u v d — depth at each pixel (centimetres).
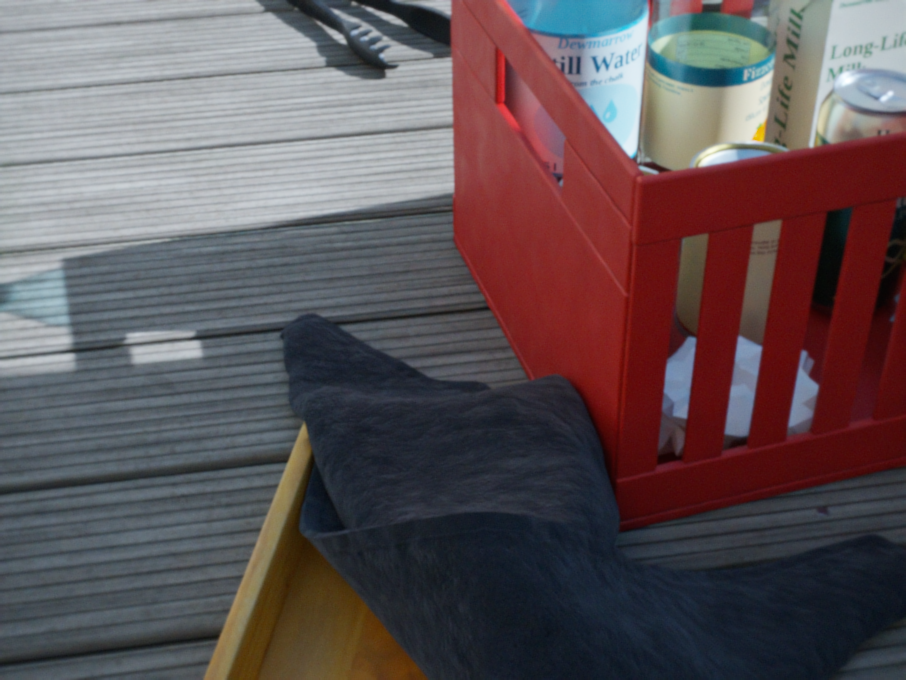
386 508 64.7
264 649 65.4
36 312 90.1
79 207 100.6
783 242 64.4
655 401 68.2
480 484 65.6
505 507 63.6
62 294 91.7
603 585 60.7
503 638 56.9
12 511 75.3
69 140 108.5
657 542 72.7
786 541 72.6
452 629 58.4
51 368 85.3
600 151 63.8
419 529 59.5
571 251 70.7
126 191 102.3
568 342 74.2
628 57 79.5
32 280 93.1
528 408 69.4
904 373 72.4
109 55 120.7
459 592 58.1
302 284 92.2
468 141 86.6
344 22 120.4
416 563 59.6
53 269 94.1
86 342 87.5
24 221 99.2
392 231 97.3
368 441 69.5
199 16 127.5
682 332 85.6
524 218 77.8
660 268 63.1
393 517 63.9
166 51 121.2
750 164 60.9
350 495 66.5
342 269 93.6
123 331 88.3
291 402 79.9
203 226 98.3
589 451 68.9
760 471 73.5
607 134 63.1
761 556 71.8
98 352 86.6
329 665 65.1
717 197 61.5
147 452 79.0
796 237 64.4
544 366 79.6
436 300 90.5
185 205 100.6
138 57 120.3
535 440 67.4
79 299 91.2
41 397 83.1
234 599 70.0
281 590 67.5
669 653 59.6
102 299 91.2
